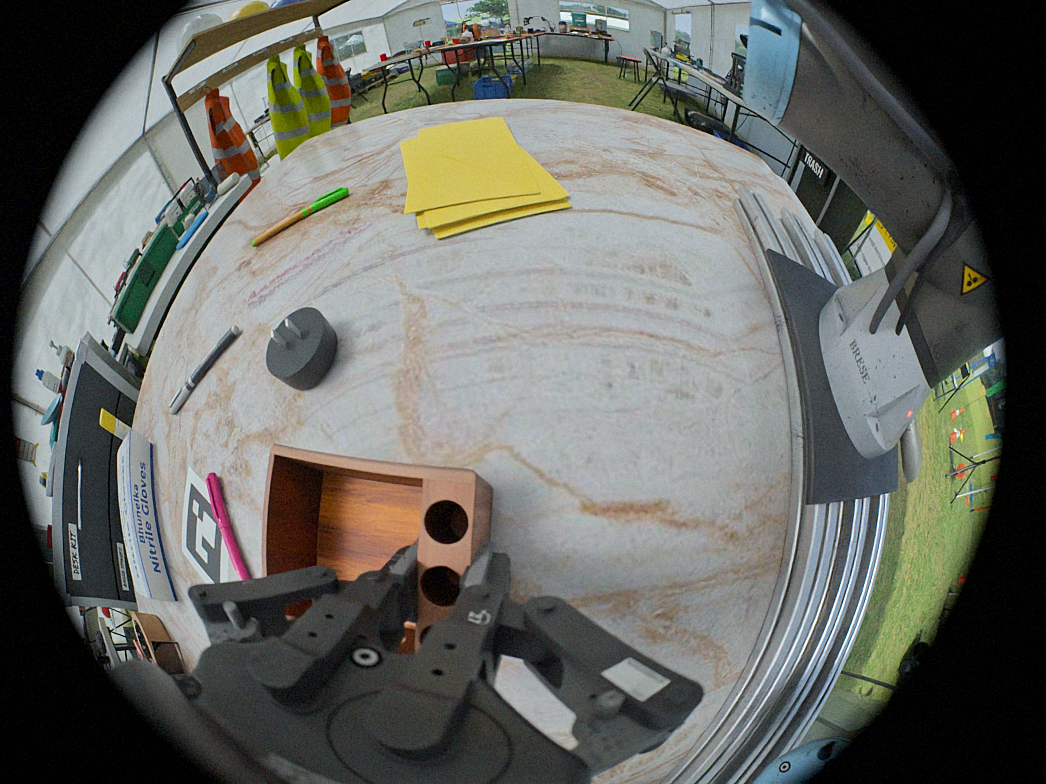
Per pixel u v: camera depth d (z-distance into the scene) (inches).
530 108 13.95
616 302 7.68
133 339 13.78
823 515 3.86
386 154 12.55
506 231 8.97
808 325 5.47
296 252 9.91
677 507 5.66
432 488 4.33
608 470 6.13
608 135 11.88
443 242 9.00
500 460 6.39
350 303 8.39
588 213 9.14
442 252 8.82
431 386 7.14
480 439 6.59
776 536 4.93
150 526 4.85
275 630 2.03
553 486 6.11
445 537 4.65
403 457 6.55
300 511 5.23
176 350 9.13
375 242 9.38
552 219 9.08
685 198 9.51
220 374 8.01
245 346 8.32
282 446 4.72
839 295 4.66
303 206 11.52
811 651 2.19
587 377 6.95
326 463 4.56
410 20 109.51
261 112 80.10
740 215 8.87
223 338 8.10
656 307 7.55
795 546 4.31
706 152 11.61
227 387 7.75
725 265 8.07
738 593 4.58
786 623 3.09
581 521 5.78
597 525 5.72
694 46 65.97
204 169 20.40
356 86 121.31
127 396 10.33
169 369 8.73
